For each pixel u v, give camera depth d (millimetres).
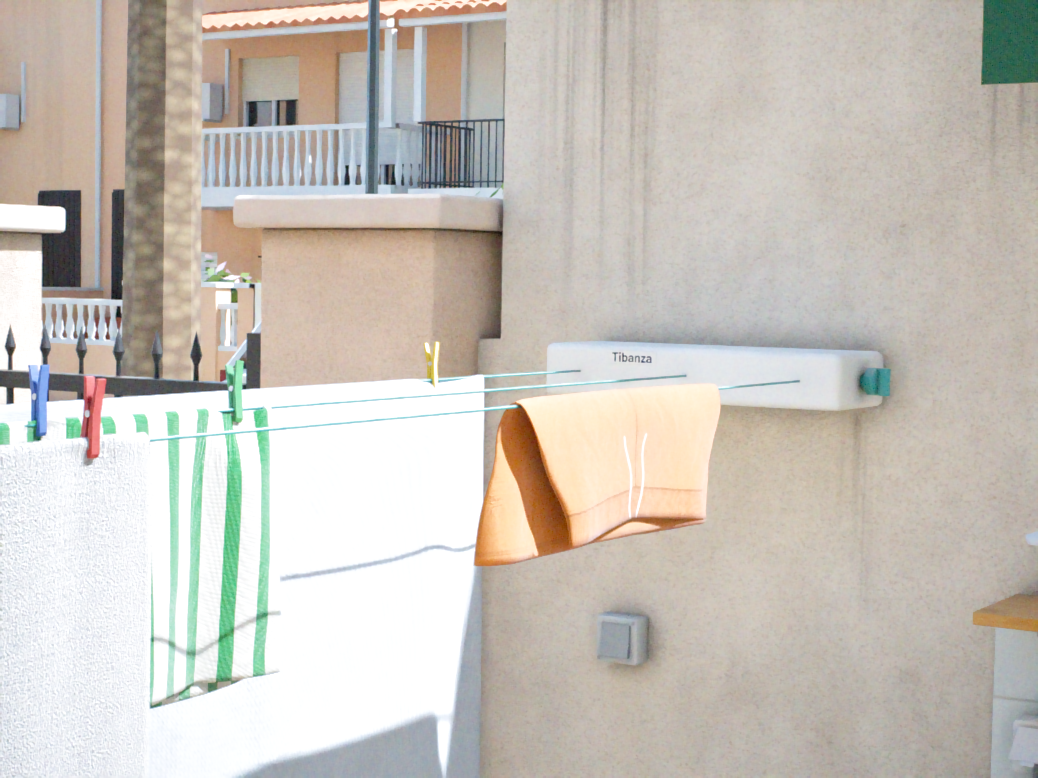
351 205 3481
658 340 3370
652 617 3399
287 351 3626
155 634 2078
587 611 3470
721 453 3313
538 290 3498
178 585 2121
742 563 3300
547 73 3469
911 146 3106
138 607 1783
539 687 3532
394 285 3486
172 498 2101
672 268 3349
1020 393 3026
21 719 1663
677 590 3370
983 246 3049
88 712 1740
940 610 3112
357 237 3527
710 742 3347
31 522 1663
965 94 3054
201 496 2157
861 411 3171
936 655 3119
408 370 3477
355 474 2719
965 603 3089
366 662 2765
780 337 3244
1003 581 3053
